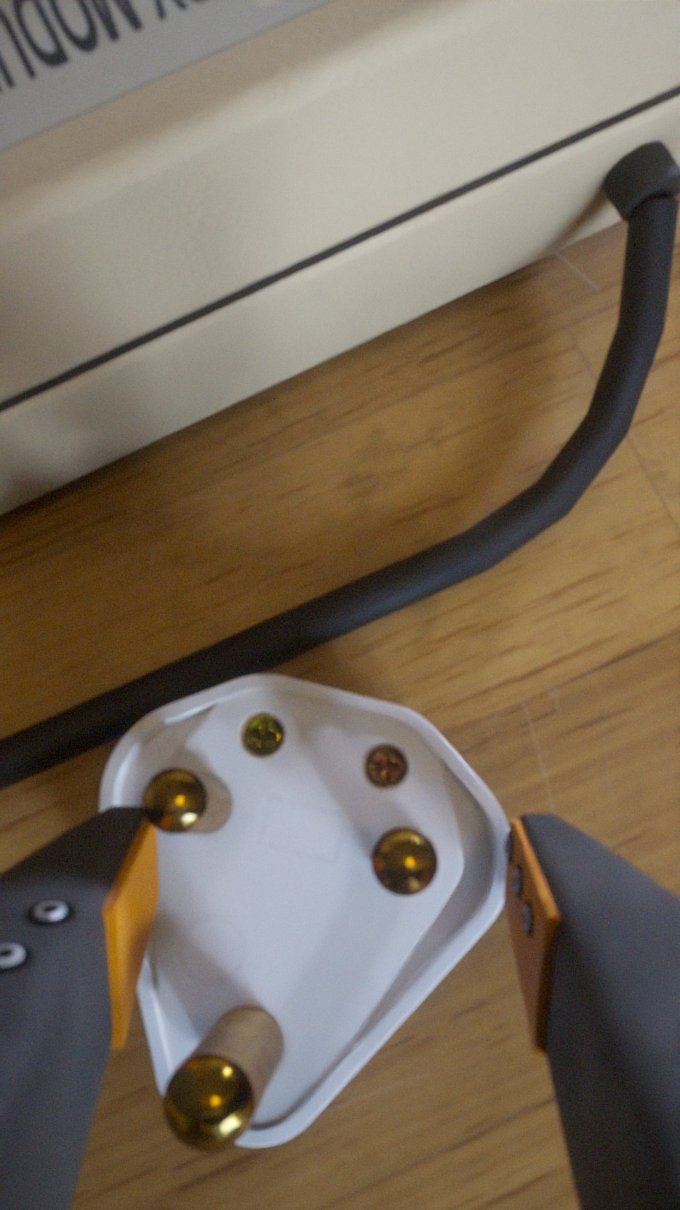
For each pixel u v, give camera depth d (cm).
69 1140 8.5
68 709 15.0
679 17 11.7
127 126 9.9
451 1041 14.3
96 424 14.2
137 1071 14.4
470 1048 14.2
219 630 15.6
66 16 10.2
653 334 14.6
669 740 15.0
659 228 14.2
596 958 8.9
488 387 16.2
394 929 12.5
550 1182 13.8
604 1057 8.0
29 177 9.9
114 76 10.1
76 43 10.2
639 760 14.9
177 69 10.1
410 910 12.5
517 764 15.0
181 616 15.7
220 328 13.4
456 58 10.6
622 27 11.4
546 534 15.7
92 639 15.7
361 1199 13.9
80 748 14.9
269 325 13.9
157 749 13.2
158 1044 12.3
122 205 10.3
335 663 15.4
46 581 15.9
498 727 15.1
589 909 9.7
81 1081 8.9
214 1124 9.4
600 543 15.6
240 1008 12.3
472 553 15.1
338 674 15.4
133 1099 14.3
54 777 15.3
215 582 15.8
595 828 14.8
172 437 16.3
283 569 15.8
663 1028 7.9
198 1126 9.5
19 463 14.2
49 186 9.9
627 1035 7.9
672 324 16.3
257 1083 10.0
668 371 16.2
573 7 10.7
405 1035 14.3
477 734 15.1
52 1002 8.2
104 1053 9.8
